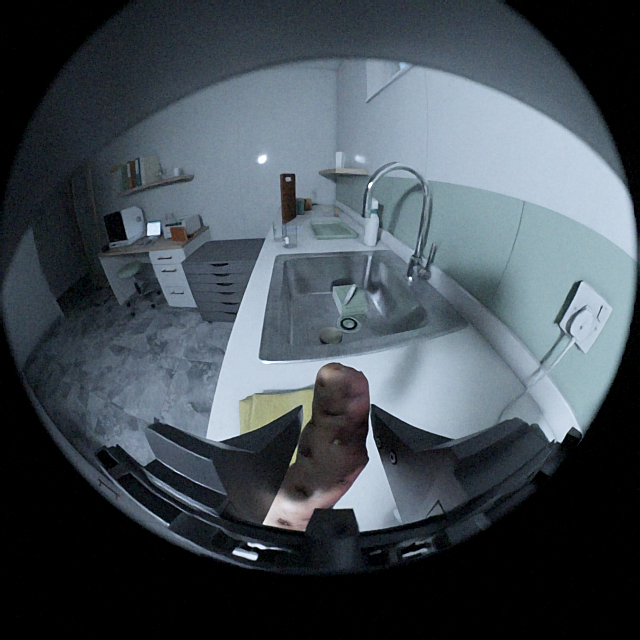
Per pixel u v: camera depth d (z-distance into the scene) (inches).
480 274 13.85
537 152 5.80
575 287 4.00
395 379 10.53
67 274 59.11
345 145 55.42
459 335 13.23
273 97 54.66
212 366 43.70
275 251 30.79
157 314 59.68
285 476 2.05
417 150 21.60
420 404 8.47
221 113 54.29
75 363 22.59
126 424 18.16
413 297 19.08
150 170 53.15
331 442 2.50
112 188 55.24
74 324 37.27
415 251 20.76
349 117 47.50
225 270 49.08
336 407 3.01
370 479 4.72
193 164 61.52
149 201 63.81
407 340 13.48
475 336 12.70
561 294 5.22
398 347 13.06
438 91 13.83
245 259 48.96
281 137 62.70
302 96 55.83
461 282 16.49
